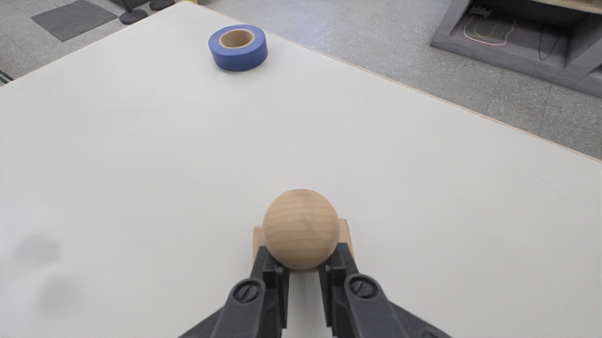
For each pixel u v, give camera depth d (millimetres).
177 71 237
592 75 1300
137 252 138
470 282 122
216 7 2183
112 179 167
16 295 127
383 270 127
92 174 170
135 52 260
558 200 145
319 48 1732
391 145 174
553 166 159
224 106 205
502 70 1507
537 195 148
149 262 134
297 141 180
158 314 120
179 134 189
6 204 159
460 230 137
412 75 1515
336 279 72
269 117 195
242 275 128
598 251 128
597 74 1303
